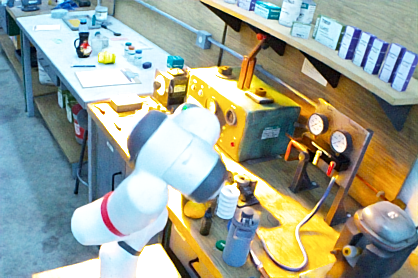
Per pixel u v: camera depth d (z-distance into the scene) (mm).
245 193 1437
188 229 1359
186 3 2173
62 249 2496
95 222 1007
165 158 777
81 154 2626
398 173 1389
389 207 1051
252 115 1521
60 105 3430
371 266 1023
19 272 2332
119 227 960
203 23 2105
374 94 1111
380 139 1412
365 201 1565
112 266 1154
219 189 821
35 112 3642
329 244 1398
